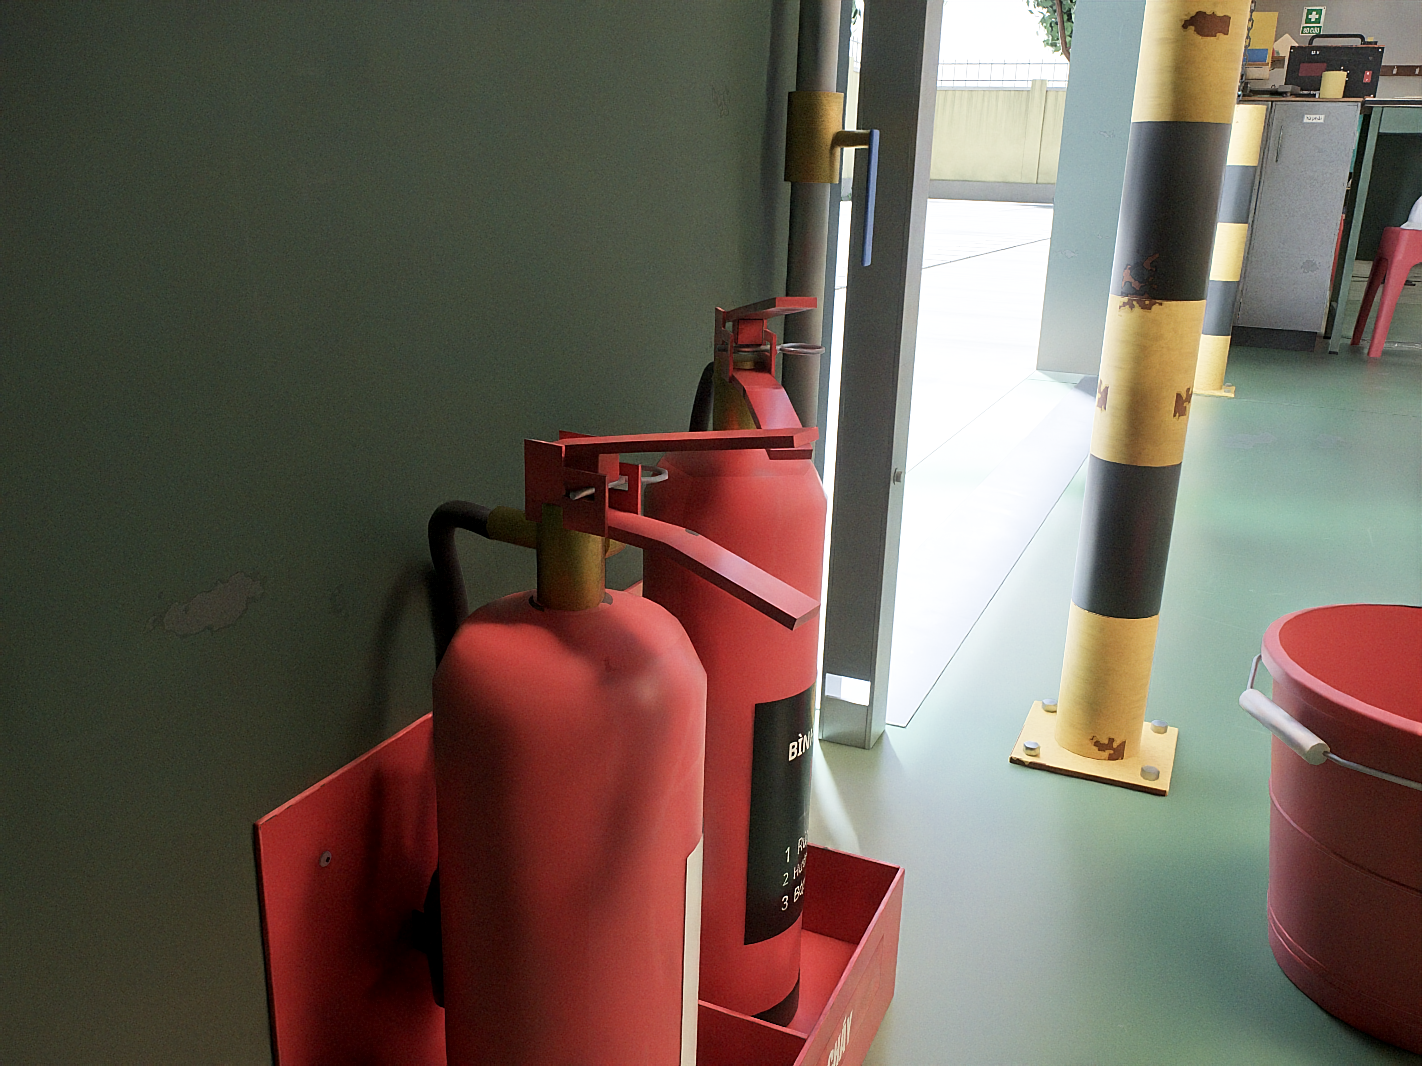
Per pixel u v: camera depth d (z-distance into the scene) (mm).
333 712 594
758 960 784
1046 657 1563
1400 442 2972
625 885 550
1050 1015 895
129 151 442
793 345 721
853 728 1297
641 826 546
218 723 524
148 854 499
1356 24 10898
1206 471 2604
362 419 582
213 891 537
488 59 632
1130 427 1176
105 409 449
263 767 554
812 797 1195
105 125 431
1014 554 1976
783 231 1058
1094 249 3734
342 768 604
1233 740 1348
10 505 419
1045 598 1783
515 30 650
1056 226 3761
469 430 665
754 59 946
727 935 772
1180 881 1073
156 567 481
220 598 515
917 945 971
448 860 569
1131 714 1262
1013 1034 874
